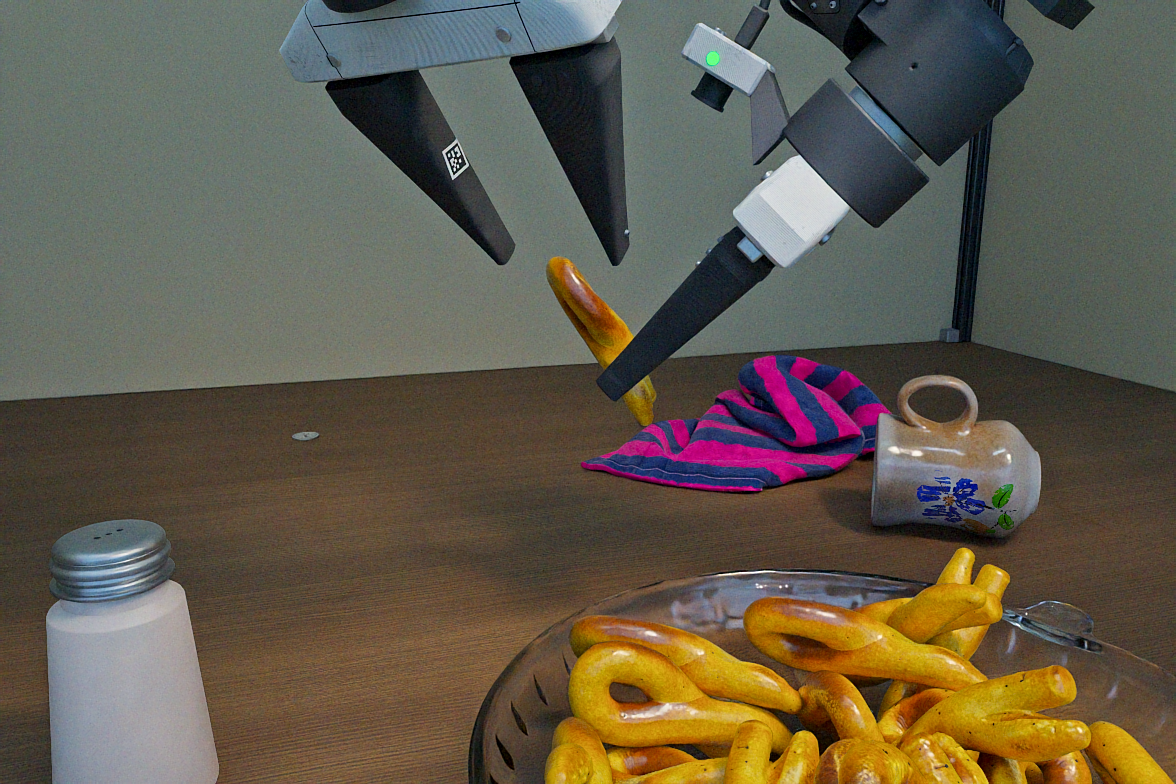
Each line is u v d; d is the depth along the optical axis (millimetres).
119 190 967
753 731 315
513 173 1092
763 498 699
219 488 716
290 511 669
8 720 417
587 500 693
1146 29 1038
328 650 478
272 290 1036
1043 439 855
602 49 322
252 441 838
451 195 407
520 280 1123
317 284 1050
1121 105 1075
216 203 999
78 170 951
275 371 1056
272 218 1020
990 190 1277
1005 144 1245
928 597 370
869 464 780
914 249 1292
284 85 995
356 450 813
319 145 1019
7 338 964
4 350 966
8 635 492
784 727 361
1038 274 1207
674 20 1113
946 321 1335
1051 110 1170
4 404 963
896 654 360
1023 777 314
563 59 321
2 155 928
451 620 510
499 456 797
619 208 383
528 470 761
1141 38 1045
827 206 379
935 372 1132
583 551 601
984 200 1287
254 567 576
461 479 739
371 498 696
